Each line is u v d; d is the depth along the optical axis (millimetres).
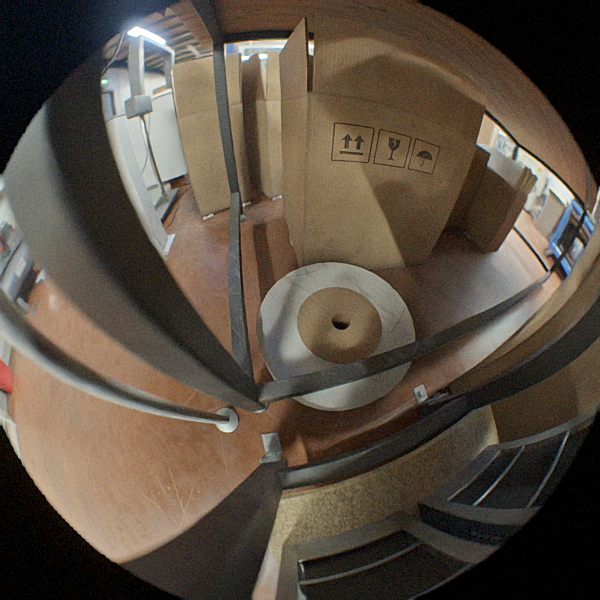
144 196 551
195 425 381
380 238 549
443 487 145
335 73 186
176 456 325
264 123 635
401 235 551
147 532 136
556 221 1026
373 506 156
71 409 304
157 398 170
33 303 553
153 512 199
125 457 283
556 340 85
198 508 247
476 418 209
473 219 787
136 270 63
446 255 749
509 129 361
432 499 131
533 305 587
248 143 851
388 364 334
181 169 1061
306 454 357
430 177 385
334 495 173
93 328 508
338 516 151
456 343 503
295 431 390
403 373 376
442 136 282
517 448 94
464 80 121
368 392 357
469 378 347
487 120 969
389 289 507
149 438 338
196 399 420
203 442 359
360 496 169
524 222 1466
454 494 112
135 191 488
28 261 492
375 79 191
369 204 448
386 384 364
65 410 289
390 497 161
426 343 355
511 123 264
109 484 201
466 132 255
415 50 101
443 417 241
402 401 420
